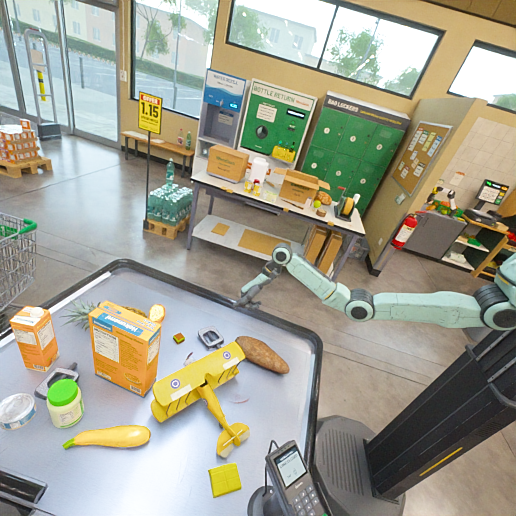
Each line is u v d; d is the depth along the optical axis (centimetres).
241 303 104.4
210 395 88.4
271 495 75.4
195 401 93.5
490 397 94.8
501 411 92.3
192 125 501.6
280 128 405.6
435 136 322.6
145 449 78.7
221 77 411.4
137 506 68.5
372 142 420.1
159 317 117.0
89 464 72.9
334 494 133.2
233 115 467.0
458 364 111.6
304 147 483.6
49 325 84.3
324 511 60.3
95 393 87.6
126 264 140.7
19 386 83.8
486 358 101.1
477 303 87.0
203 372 87.0
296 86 440.4
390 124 403.9
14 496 64.6
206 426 87.9
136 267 140.2
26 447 72.4
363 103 415.9
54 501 65.6
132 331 75.6
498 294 83.0
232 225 354.2
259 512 71.8
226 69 447.4
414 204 327.6
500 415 93.4
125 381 88.1
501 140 423.9
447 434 107.0
